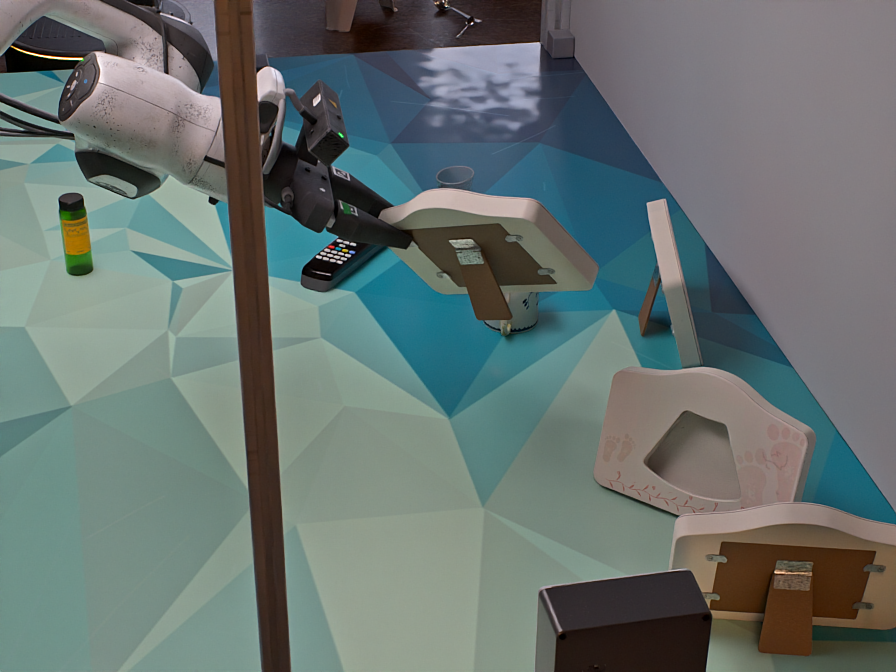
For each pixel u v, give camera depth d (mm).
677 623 1182
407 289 1905
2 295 1887
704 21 1947
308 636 1365
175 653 1346
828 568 1319
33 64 4284
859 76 1519
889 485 1531
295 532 1492
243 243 898
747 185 1847
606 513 1520
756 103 1796
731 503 1475
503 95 2447
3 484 1555
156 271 1941
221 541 1479
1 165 2210
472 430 1643
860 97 1521
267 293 916
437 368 1749
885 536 1293
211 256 1977
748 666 1336
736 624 1382
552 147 2275
